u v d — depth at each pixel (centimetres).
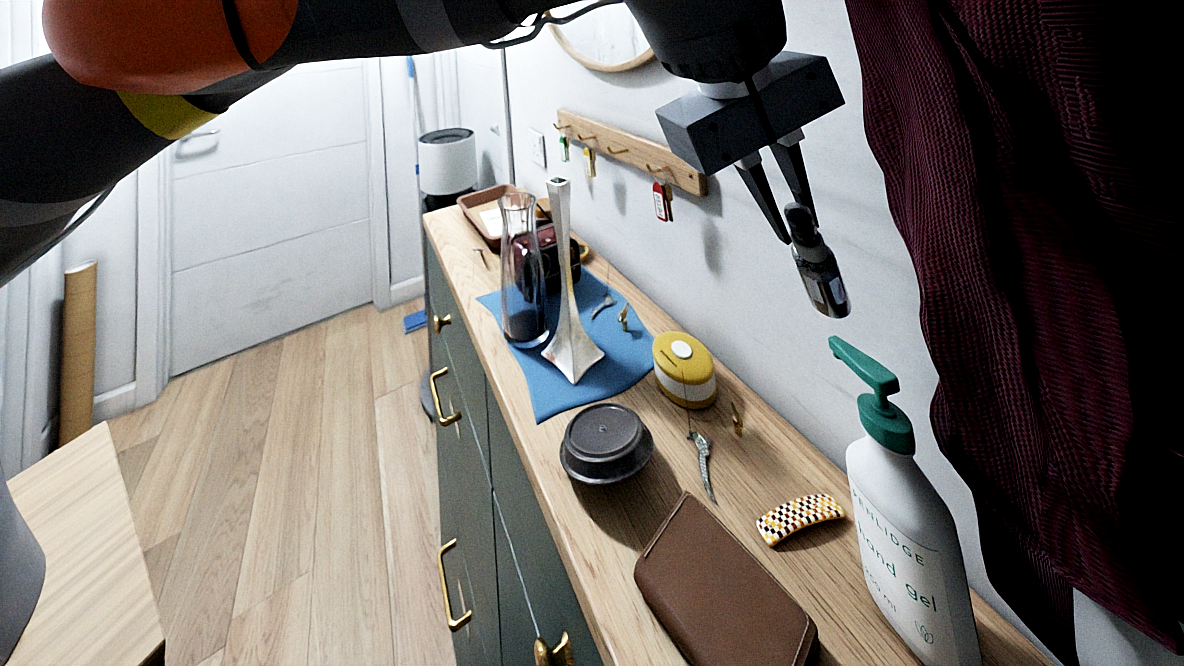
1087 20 25.8
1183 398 25.6
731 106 30.5
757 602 36.1
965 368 32.6
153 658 40.1
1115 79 25.3
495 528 64.0
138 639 41.0
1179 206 24.6
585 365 59.4
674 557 38.9
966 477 35.3
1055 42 27.0
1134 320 26.6
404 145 219.0
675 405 54.0
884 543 35.5
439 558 87.5
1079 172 27.2
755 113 30.8
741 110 30.6
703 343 63.1
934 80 32.0
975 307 31.7
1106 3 25.3
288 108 204.8
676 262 66.9
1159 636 26.7
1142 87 24.9
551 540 45.9
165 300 179.4
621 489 45.6
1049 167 28.6
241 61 27.7
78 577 46.0
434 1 28.2
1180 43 25.6
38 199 33.5
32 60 35.5
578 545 41.5
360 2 28.1
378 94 213.6
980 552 37.7
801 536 41.4
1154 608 26.7
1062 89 27.1
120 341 170.1
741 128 30.6
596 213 87.2
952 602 33.2
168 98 36.6
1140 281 26.1
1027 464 30.9
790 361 51.1
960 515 38.6
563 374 58.9
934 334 33.7
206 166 190.3
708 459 47.9
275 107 202.6
